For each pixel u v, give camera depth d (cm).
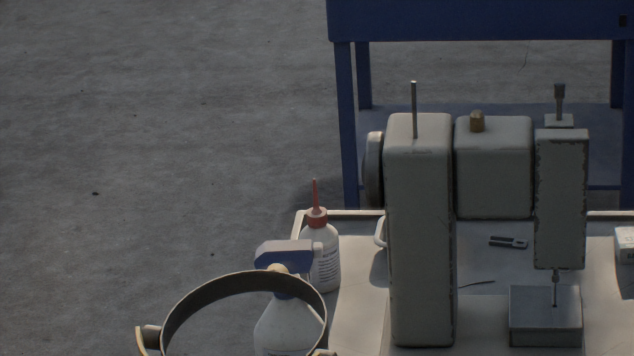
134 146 397.1
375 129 347.2
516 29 297.1
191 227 355.4
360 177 326.8
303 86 422.0
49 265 345.0
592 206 347.7
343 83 311.1
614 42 337.9
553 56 426.2
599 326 173.6
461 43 439.9
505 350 167.5
